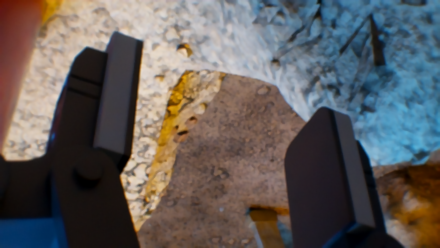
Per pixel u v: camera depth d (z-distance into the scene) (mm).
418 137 207
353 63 217
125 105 121
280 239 1874
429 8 195
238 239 2051
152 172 441
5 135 211
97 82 128
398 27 202
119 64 128
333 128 148
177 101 394
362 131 218
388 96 205
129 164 343
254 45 254
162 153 437
